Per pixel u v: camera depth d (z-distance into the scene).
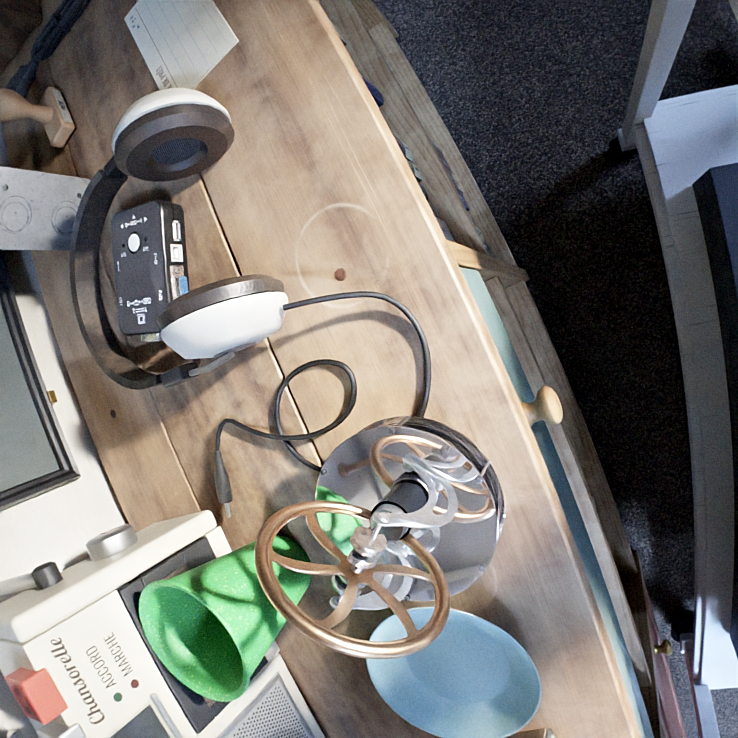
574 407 0.825
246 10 0.279
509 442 0.254
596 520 0.544
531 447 0.251
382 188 0.262
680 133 0.568
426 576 0.215
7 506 0.329
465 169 0.840
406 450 0.252
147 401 0.374
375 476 0.263
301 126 0.277
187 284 0.323
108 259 0.371
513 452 0.254
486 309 0.366
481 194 0.840
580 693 0.256
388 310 0.272
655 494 0.855
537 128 0.845
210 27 0.291
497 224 0.913
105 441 0.411
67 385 0.432
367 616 0.314
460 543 0.247
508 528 0.262
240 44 0.286
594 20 0.754
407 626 0.182
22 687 0.189
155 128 0.238
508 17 0.821
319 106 0.269
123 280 0.331
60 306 0.413
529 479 0.252
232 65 0.291
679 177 0.581
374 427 0.284
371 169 0.263
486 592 0.273
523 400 0.353
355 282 0.278
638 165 0.778
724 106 0.532
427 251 0.257
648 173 0.612
